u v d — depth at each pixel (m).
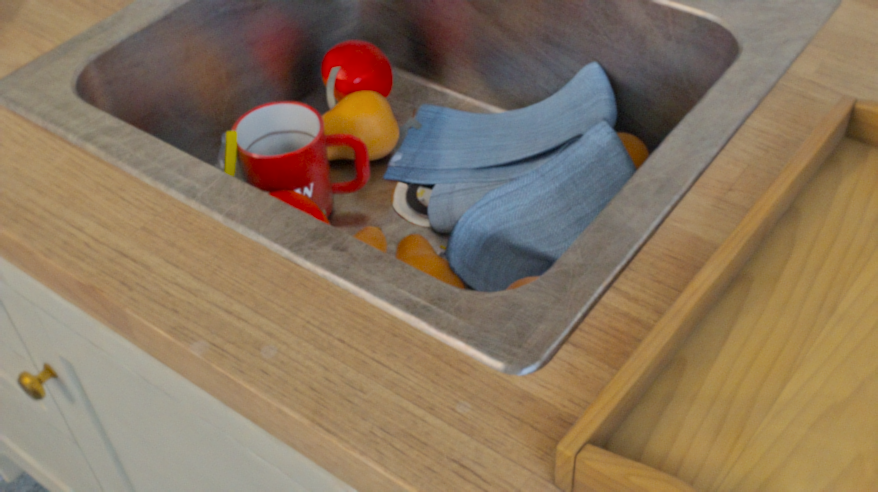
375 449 0.518
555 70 0.939
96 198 0.677
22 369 1.041
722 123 0.700
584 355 0.558
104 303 0.616
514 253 0.826
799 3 0.816
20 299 0.880
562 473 0.484
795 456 0.493
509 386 0.544
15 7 0.874
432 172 0.934
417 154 0.955
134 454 0.997
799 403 0.516
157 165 0.695
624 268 0.605
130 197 0.676
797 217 0.619
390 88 1.007
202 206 0.661
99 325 0.791
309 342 0.574
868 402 0.515
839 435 0.501
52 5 0.873
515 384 0.545
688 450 0.499
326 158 0.867
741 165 0.672
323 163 0.861
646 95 0.891
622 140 0.859
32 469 1.371
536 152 0.873
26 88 0.775
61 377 0.958
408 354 0.564
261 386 0.552
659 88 0.878
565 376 0.548
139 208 0.667
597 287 0.590
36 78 0.785
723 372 0.533
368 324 0.582
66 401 1.005
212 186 0.677
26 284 0.840
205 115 0.931
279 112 0.883
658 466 0.493
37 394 0.942
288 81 1.008
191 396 0.750
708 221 0.633
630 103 0.907
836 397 0.518
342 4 1.029
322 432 0.528
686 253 0.613
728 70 0.750
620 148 0.827
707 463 0.493
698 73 0.844
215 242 0.639
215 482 0.879
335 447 0.526
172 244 0.640
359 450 0.518
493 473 0.504
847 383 0.524
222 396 0.586
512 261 0.827
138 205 0.670
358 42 0.994
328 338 0.576
